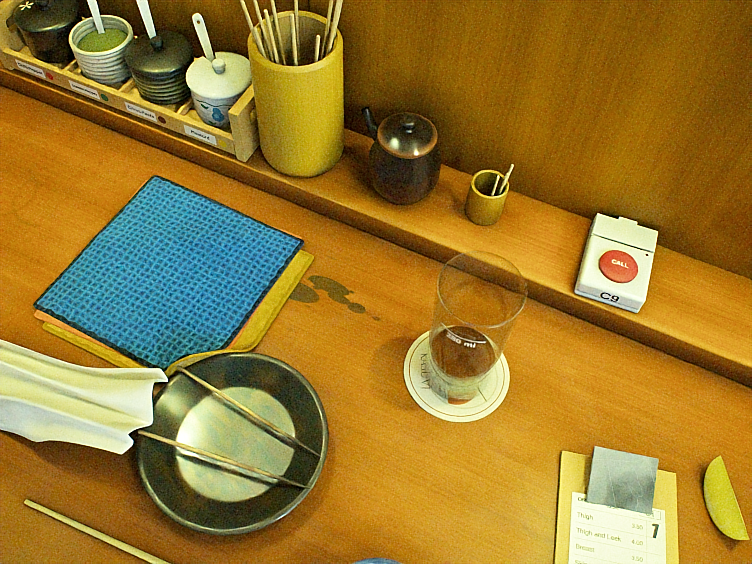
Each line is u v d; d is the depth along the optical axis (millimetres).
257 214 719
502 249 670
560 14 539
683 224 645
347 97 713
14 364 583
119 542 536
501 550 546
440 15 588
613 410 613
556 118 617
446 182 714
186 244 684
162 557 535
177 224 700
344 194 701
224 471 563
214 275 669
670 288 652
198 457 569
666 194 627
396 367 629
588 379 629
